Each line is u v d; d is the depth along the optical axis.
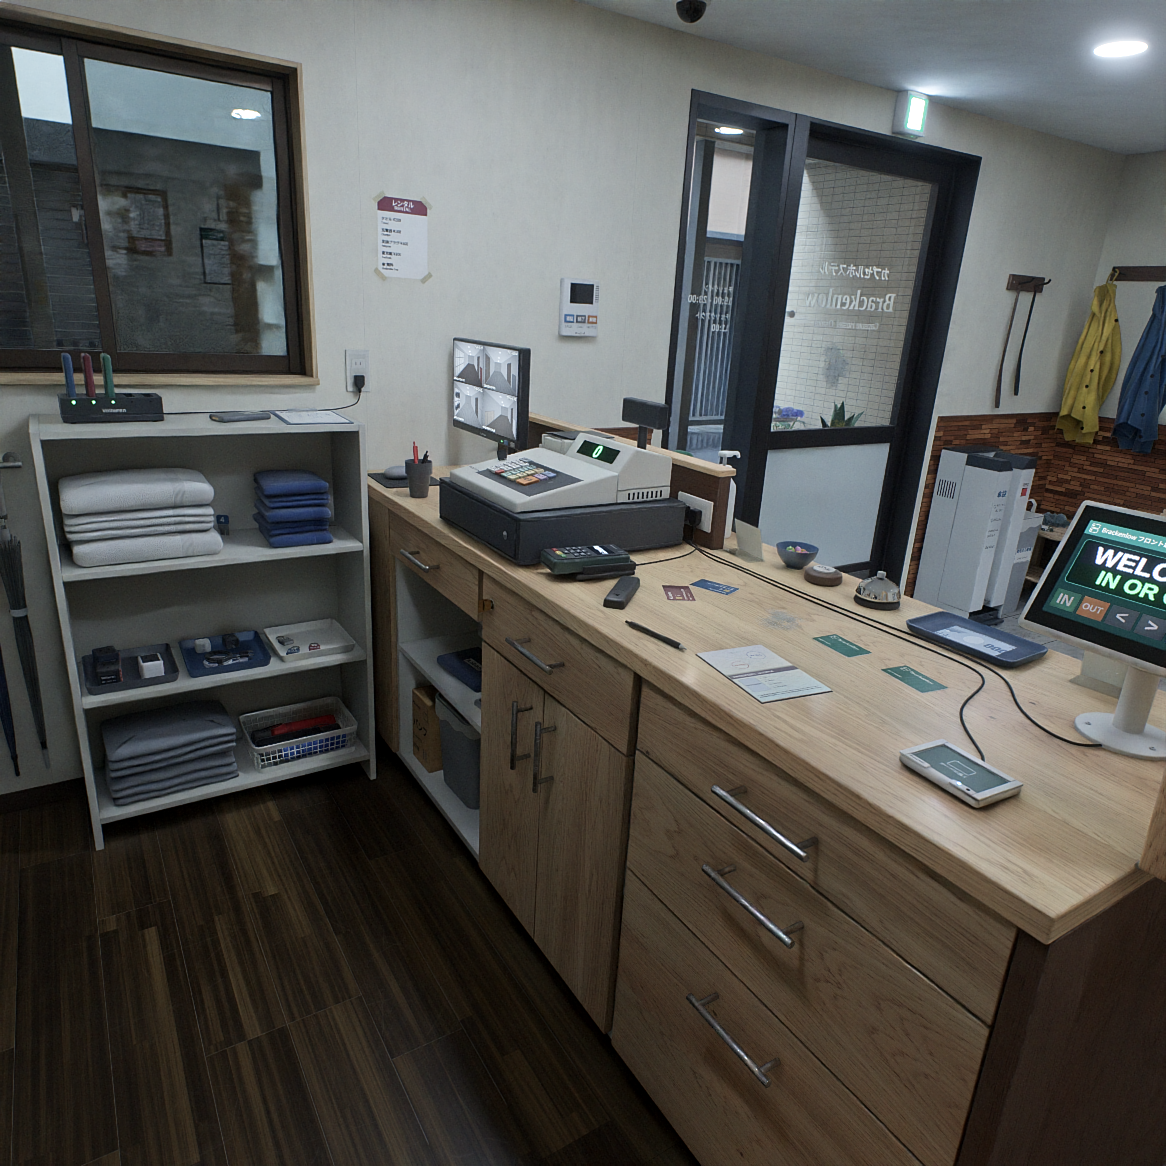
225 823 2.270
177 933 1.879
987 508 3.806
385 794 2.441
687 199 2.822
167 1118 1.467
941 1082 0.905
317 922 1.934
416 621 2.373
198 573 2.322
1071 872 0.822
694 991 1.285
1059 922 0.769
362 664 2.423
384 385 2.463
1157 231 4.012
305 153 2.163
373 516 2.350
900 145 3.321
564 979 1.672
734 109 2.814
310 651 2.306
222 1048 1.605
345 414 2.427
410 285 2.415
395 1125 1.476
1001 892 0.802
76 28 1.885
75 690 1.991
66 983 1.733
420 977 1.796
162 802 2.196
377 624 2.449
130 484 1.970
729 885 1.115
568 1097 1.545
